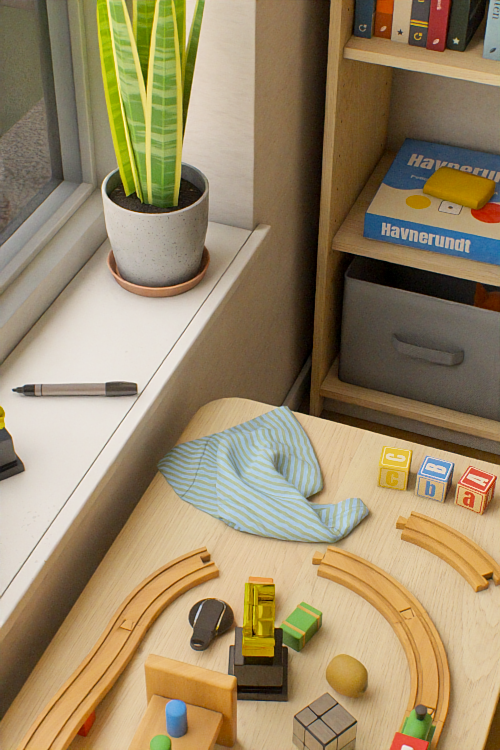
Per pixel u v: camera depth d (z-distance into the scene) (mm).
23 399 1682
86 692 1427
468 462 1759
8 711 1447
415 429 2442
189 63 1713
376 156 2403
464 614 1559
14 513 1528
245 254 1936
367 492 1714
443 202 2226
